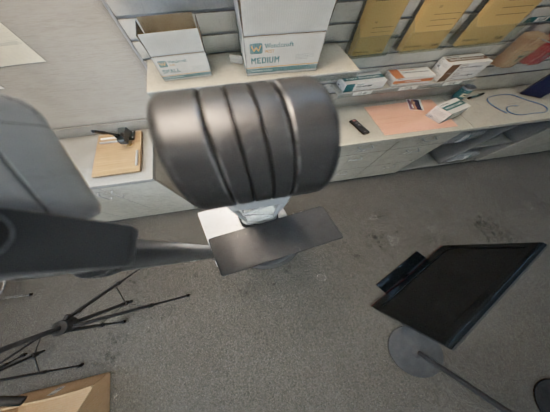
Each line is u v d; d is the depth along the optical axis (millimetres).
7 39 673
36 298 1498
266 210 436
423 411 1201
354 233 1727
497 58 1059
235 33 760
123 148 1094
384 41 848
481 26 855
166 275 1571
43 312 1455
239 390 1249
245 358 1324
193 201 118
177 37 596
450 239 1698
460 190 1925
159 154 94
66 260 87
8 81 808
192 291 1516
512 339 1367
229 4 669
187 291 1517
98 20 664
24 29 656
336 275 1566
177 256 305
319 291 1513
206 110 93
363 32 798
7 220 69
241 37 650
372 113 1248
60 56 750
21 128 89
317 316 1436
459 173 2019
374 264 1604
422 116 1233
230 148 95
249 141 95
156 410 1208
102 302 1484
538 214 1804
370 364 1307
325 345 1356
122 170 1024
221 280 1552
